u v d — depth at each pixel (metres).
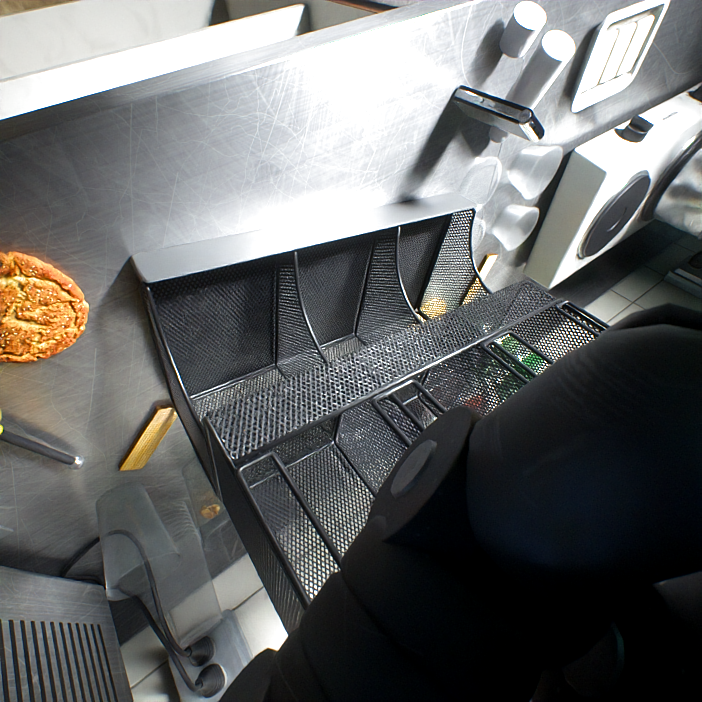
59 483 0.422
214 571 0.646
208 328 0.403
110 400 0.389
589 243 0.674
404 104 0.365
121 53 0.538
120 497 0.502
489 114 0.369
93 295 0.310
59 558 0.510
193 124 0.273
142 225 0.297
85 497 0.462
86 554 0.540
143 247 0.309
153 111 0.254
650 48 0.545
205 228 0.329
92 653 0.480
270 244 0.344
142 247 0.308
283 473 0.237
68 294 0.290
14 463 0.370
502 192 0.563
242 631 0.592
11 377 0.314
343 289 0.489
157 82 0.265
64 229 0.268
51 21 0.721
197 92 0.262
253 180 0.326
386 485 0.052
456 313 0.391
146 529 0.591
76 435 0.393
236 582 0.640
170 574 0.648
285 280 0.423
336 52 0.298
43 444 0.376
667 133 0.605
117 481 0.477
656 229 1.101
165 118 0.261
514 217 0.632
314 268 0.434
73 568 0.544
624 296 0.963
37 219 0.256
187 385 0.437
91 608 0.529
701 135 0.664
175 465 0.527
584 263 0.764
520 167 0.548
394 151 0.395
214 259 0.316
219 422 0.263
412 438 0.299
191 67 0.279
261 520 0.216
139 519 0.561
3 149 0.224
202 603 0.625
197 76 0.267
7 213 0.244
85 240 0.281
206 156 0.292
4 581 0.416
